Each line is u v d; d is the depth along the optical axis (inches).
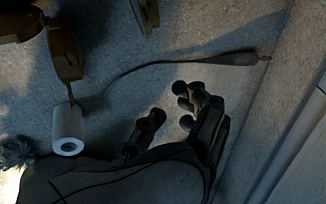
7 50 14.09
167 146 6.47
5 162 17.94
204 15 15.65
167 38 16.06
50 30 12.05
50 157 20.02
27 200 5.42
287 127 18.41
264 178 22.52
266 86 20.07
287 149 19.30
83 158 20.57
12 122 17.34
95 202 5.39
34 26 11.32
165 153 6.30
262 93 20.65
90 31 14.55
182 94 9.43
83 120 18.79
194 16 15.53
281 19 17.26
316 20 15.01
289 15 16.95
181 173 6.23
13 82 15.43
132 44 15.73
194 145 6.76
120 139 21.15
